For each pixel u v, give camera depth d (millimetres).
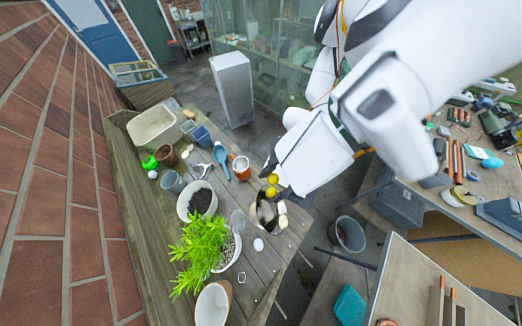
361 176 1516
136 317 276
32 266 199
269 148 1814
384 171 1120
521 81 1605
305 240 1195
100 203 384
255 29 2116
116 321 245
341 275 820
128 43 3076
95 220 338
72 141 442
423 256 422
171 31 3556
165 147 655
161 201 577
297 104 1753
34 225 229
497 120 755
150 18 3136
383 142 81
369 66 103
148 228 416
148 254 348
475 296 362
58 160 350
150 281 300
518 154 1556
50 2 2132
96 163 477
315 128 160
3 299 161
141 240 358
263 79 2157
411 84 89
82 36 2541
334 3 329
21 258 194
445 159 663
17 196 235
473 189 592
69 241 262
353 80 116
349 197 1390
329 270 839
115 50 2978
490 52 71
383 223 971
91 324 213
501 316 337
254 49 1790
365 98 98
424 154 75
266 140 1898
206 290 343
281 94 1905
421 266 408
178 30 3671
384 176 1077
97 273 267
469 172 631
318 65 468
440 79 82
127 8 2790
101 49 2814
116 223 389
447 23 76
